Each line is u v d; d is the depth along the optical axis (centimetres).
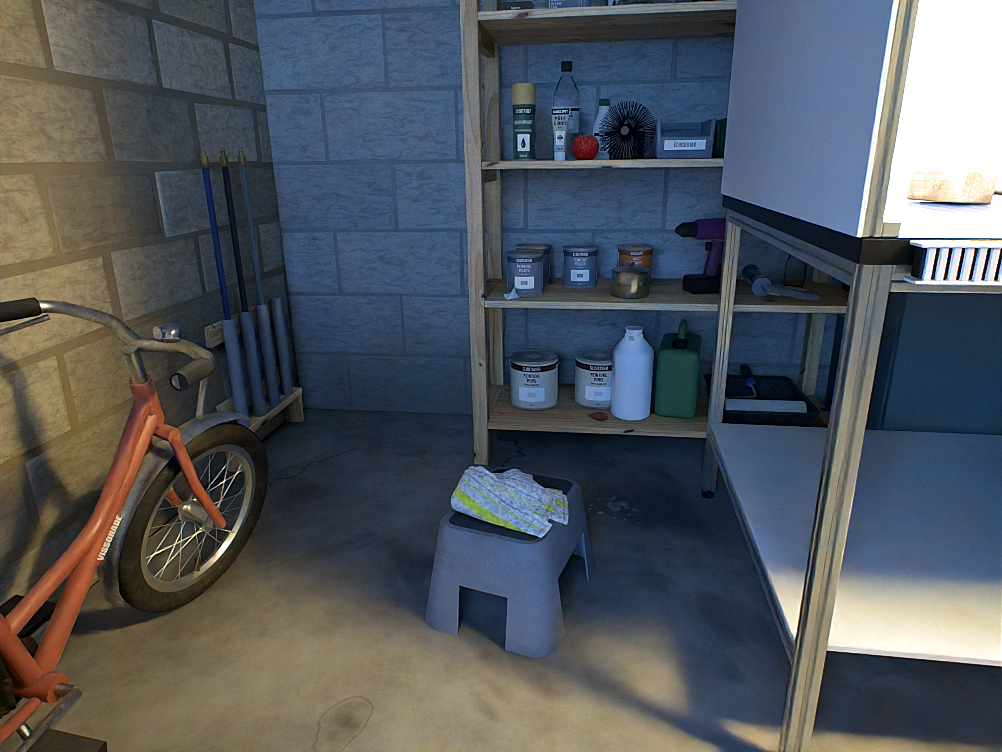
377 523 170.3
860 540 119.6
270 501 182.0
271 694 116.1
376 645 127.5
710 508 175.2
